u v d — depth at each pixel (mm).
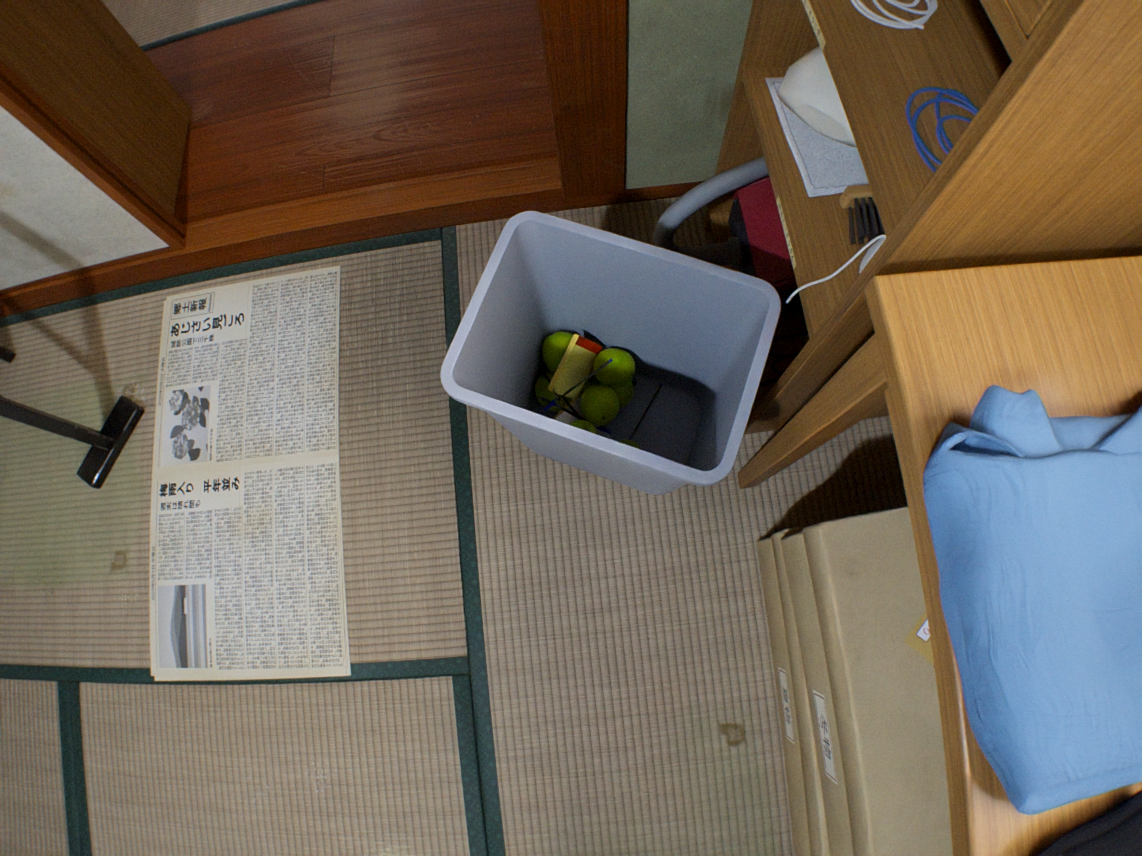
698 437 1087
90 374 1287
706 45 926
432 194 1325
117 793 1056
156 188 1307
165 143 1342
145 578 1162
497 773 1035
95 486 1196
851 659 675
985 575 347
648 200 1287
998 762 328
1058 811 344
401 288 1275
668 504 1131
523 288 921
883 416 1138
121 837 1033
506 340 924
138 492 1208
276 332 1268
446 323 1250
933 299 440
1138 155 364
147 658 1122
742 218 1039
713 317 877
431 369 1226
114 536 1189
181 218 1369
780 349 1116
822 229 758
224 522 1175
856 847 665
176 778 1060
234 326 1279
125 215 1185
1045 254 517
